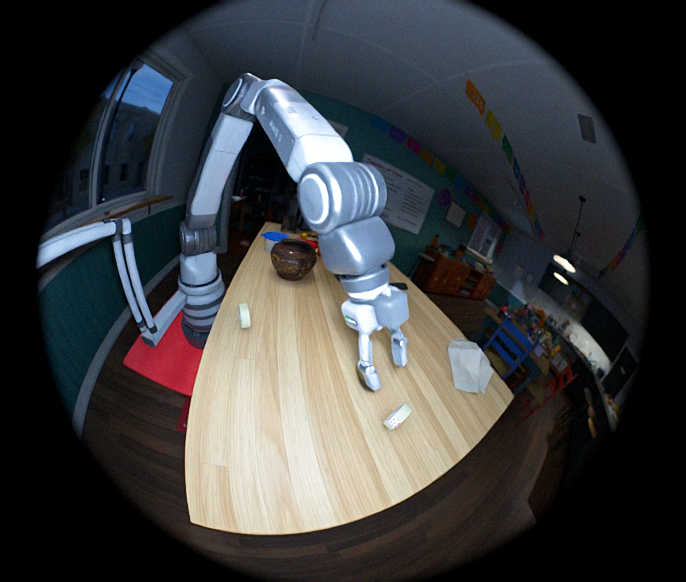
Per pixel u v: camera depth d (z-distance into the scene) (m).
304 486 0.127
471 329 2.590
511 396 0.338
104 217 0.286
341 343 0.418
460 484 0.467
